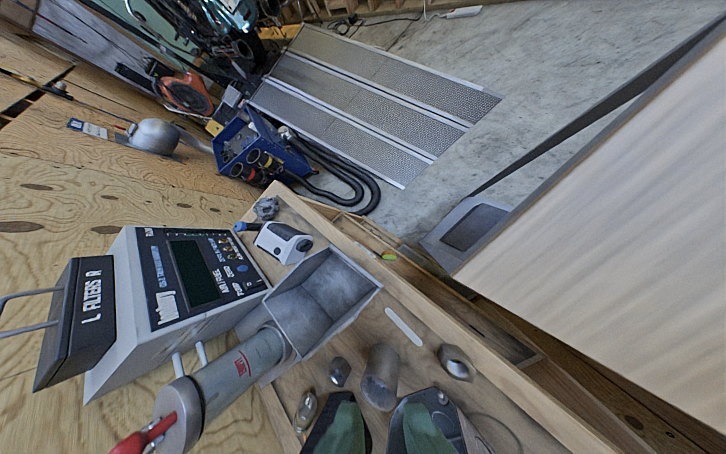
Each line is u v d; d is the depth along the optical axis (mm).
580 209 136
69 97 807
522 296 142
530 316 137
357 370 199
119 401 189
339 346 214
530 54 977
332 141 1296
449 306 429
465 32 1183
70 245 295
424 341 175
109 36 2089
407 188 1149
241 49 1188
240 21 1055
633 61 784
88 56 2107
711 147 115
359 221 919
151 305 165
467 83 1037
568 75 880
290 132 1215
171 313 168
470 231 737
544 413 131
